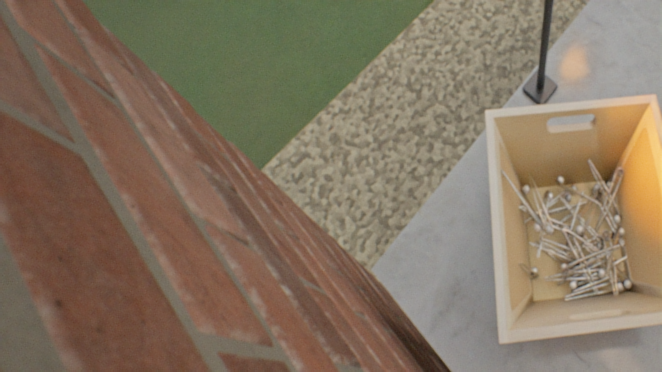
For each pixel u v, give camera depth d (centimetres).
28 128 17.4
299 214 76.5
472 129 170.8
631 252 71.0
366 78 179.6
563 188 75.7
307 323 33.1
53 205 15.2
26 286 11.8
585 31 93.8
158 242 20.2
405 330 99.0
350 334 42.6
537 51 186.0
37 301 11.7
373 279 122.5
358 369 37.1
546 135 70.7
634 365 68.1
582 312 60.3
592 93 87.7
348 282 71.8
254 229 38.5
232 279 25.8
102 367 11.9
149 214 21.5
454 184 79.6
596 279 69.5
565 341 69.3
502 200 64.0
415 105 174.8
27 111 18.3
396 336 75.7
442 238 75.6
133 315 14.7
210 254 25.0
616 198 76.0
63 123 20.4
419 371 69.7
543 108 68.1
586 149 73.6
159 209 23.1
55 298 12.2
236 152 63.7
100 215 17.5
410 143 168.1
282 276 35.3
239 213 37.9
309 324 33.1
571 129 70.8
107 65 33.7
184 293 19.0
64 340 11.5
